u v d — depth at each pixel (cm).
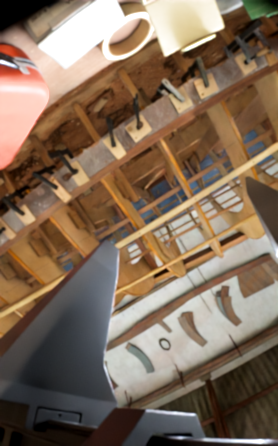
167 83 112.2
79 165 126.6
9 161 35.1
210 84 118.1
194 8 26.7
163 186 516.9
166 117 123.4
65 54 26.0
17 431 8.0
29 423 7.1
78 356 9.3
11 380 7.1
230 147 162.0
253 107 184.8
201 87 118.1
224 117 140.1
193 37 29.2
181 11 26.6
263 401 504.2
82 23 22.6
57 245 214.0
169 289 564.5
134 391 621.7
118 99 207.6
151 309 574.1
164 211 527.6
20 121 28.2
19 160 202.2
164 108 121.4
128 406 611.4
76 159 126.9
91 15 22.1
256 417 480.2
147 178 329.6
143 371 608.9
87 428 6.6
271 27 157.9
